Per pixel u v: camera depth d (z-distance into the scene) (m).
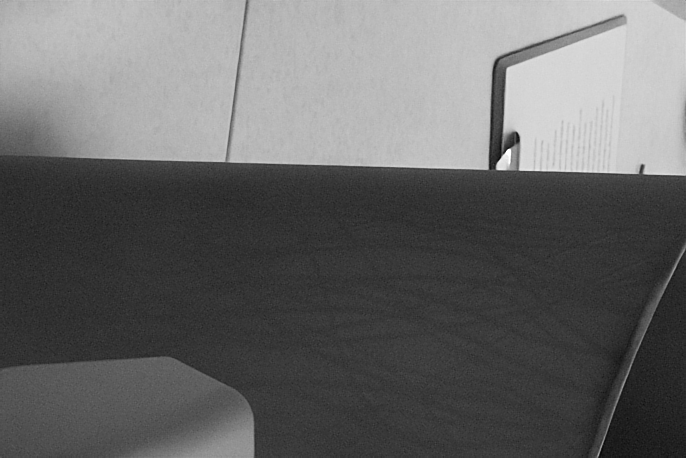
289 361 0.334
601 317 0.308
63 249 0.401
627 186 0.367
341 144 0.753
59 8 0.524
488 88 0.935
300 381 0.329
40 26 0.516
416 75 0.826
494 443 0.295
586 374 0.297
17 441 0.121
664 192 0.358
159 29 0.584
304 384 0.328
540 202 0.361
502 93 0.952
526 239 0.342
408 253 0.350
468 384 0.308
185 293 0.366
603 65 1.150
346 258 0.356
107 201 0.417
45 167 0.459
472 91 0.910
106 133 0.563
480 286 0.330
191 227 0.390
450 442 0.300
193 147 0.622
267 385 0.333
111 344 0.365
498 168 0.964
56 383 0.142
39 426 0.126
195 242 0.382
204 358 0.347
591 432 0.285
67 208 0.420
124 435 0.129
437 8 0.838
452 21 0.862
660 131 1.372
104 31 0.551
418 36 0.820
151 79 0.585
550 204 0.359
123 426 0.131
